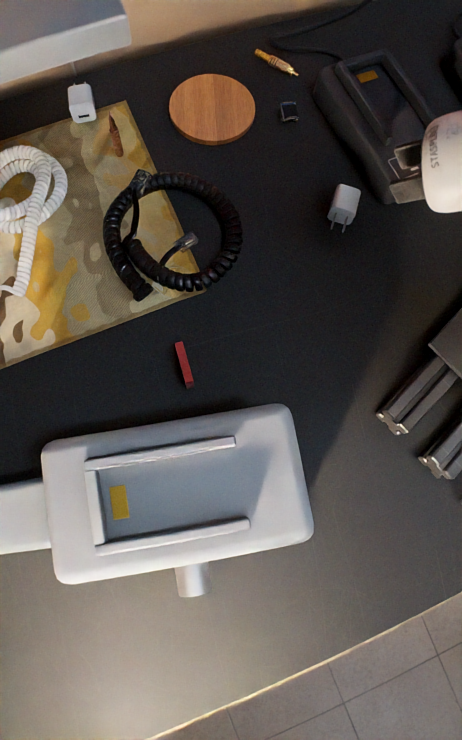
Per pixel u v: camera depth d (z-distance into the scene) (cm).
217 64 53.0
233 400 44.1
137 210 45.4
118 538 32.5
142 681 38.3
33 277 46.0
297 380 44.8
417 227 49.2
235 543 32.8
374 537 41.8
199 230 47.9
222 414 35.3
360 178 50.2
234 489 33.6
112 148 49.7
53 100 51.0
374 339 46.1
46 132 49.8
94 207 47.9
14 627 38.8
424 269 48.1
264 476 33.9
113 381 44.1
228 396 44.2
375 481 43.0
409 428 41.1
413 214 49.5
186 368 41.5
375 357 45.7
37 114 50.5
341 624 40.0
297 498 33.7
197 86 51.1
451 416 44.7
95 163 49.1
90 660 38.5
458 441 41.1
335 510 42.3
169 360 44.7
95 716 37.5
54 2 23.3
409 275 47.8
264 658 39.2
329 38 54.8
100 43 24.3
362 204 49.5
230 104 50.7
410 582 41.1
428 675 120.3
